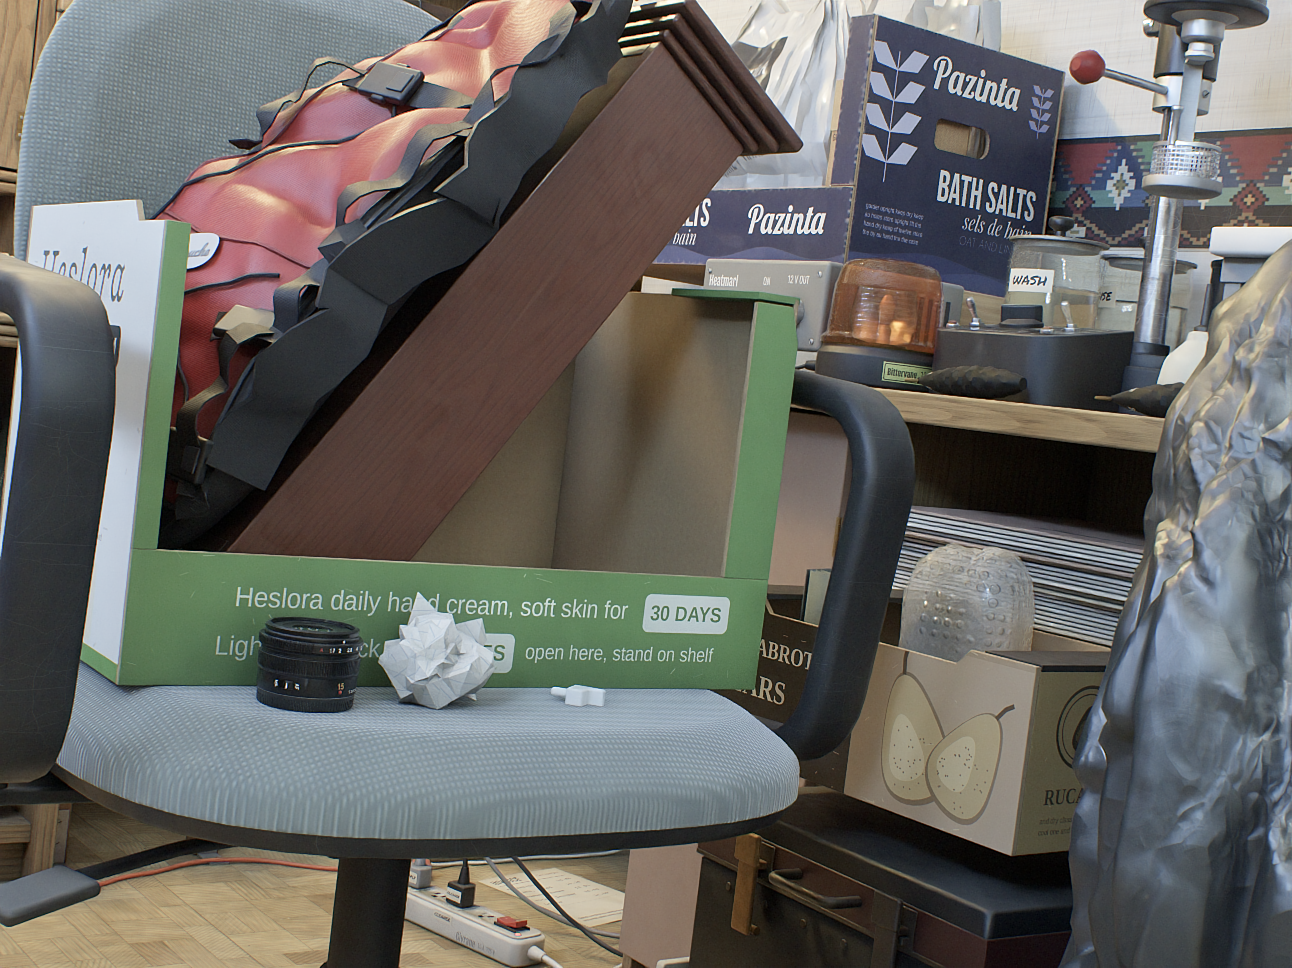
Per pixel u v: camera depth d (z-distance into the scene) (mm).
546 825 954
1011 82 1995
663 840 1006
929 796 1271
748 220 2006
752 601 1213
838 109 1924
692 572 1286
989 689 1232
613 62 1136
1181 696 956
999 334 1617
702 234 2071
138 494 974
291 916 2153
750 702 1431
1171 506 1093
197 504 1030
